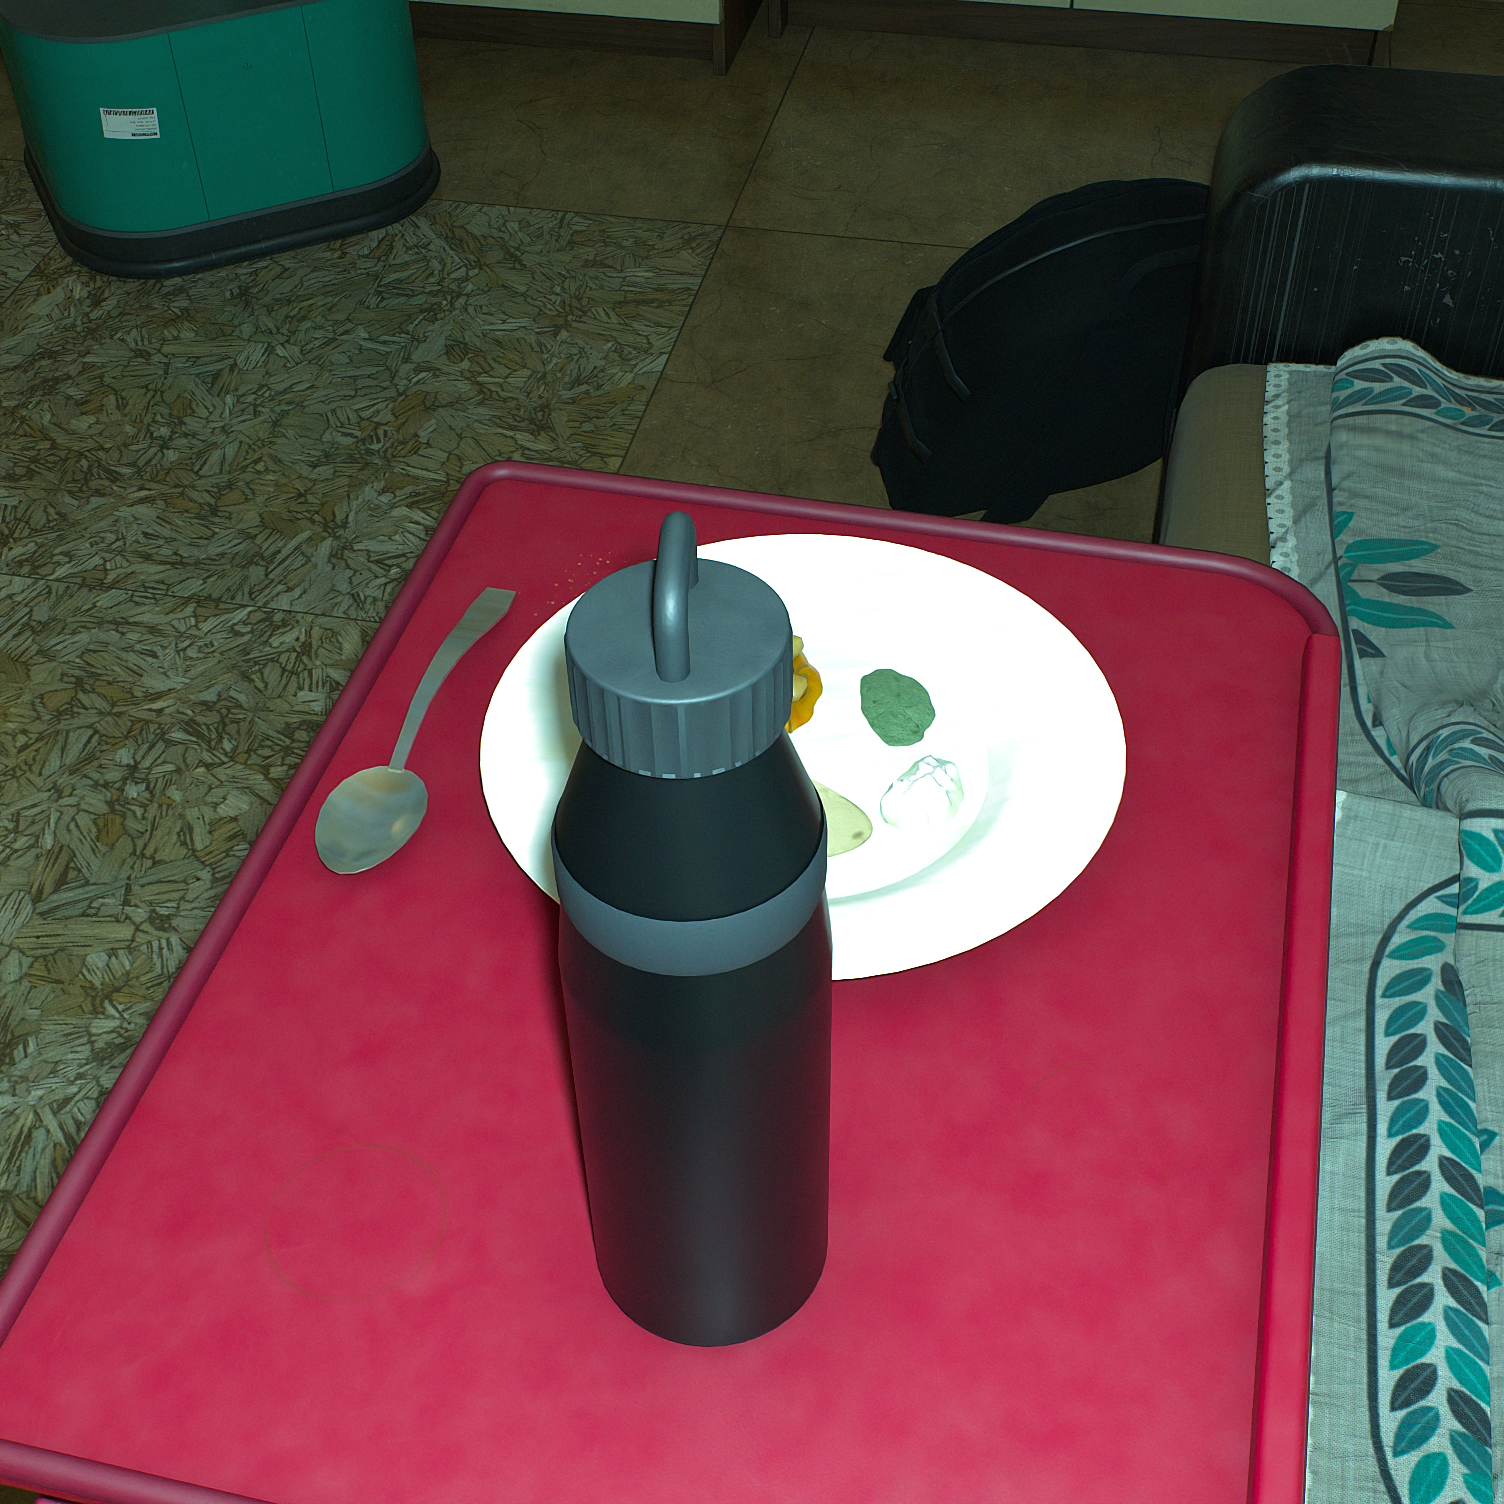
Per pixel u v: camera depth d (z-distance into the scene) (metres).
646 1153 0.541
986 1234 0.638
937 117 2.657
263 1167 0.662
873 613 0.841
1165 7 2.673
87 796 1.757
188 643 1.905
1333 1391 0.853
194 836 1.720
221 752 1.795
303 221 2.416
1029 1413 0.594
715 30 2.713
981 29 2.814
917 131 2.629
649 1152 0.540
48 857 1.705
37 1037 1.564
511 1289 0.627
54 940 1.637
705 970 0.487
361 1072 0.689
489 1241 0.640
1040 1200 0.647
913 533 0.902
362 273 2.393
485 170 2.573
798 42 2.829
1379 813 1.047
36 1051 1.554
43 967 1.616
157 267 2.372
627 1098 0.527
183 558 2.000
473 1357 0.610
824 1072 0.551
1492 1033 0.983
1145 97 2.688
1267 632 0.848
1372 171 1.345
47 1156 1.483
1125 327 1.629
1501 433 1.351
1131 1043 0.692
